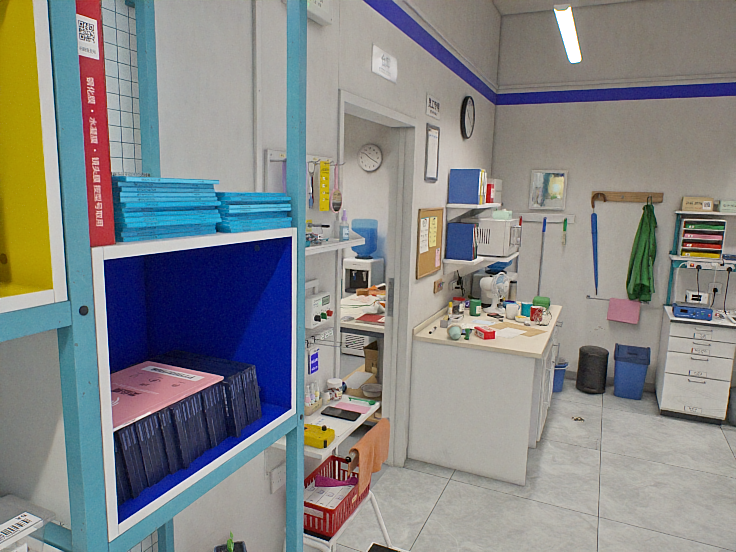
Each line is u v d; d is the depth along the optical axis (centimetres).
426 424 324.6
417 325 327.3
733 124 405.5
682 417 402.2
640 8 420.2
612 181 445.4
